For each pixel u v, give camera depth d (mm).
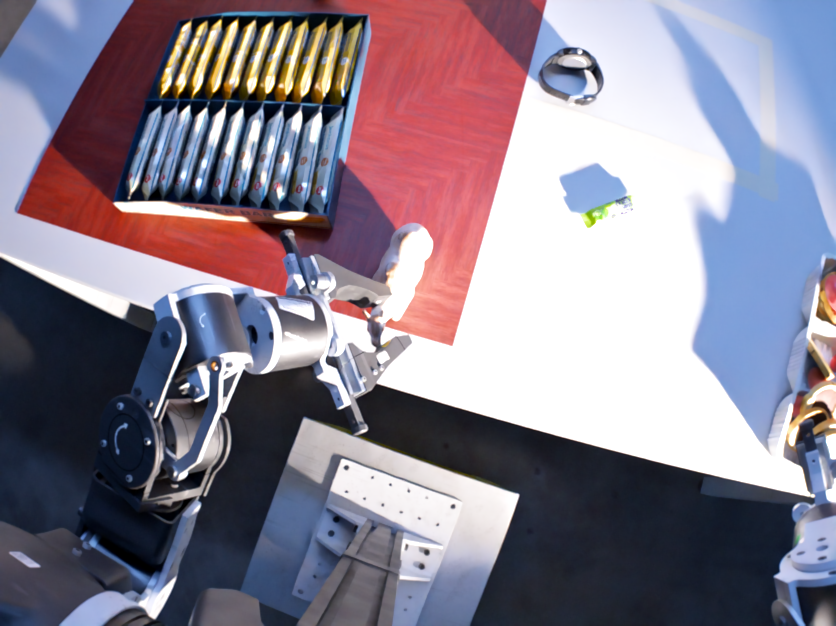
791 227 619
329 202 575
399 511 866
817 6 716
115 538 357
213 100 613
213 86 614
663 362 579
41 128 648
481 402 569
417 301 592
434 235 609
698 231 615
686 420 564
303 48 635
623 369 577
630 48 676
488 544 854
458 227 611
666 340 584
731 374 576
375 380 460
